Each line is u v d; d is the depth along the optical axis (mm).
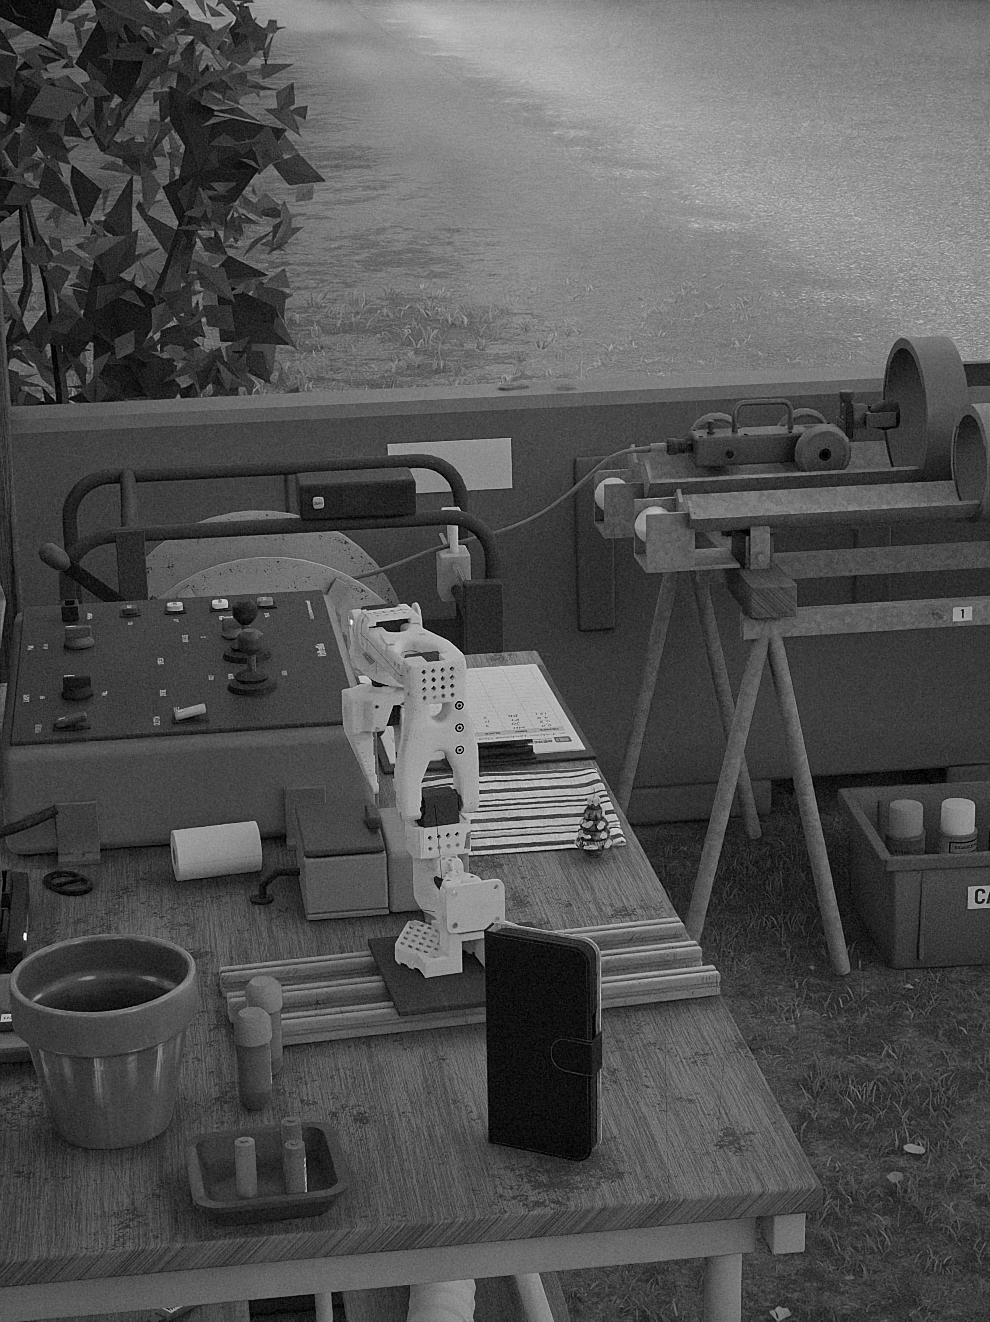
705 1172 1888
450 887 2125
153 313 4919
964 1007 3934
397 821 2396
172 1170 1905
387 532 4564
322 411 4507
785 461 4221
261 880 2427
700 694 4674
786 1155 1910
